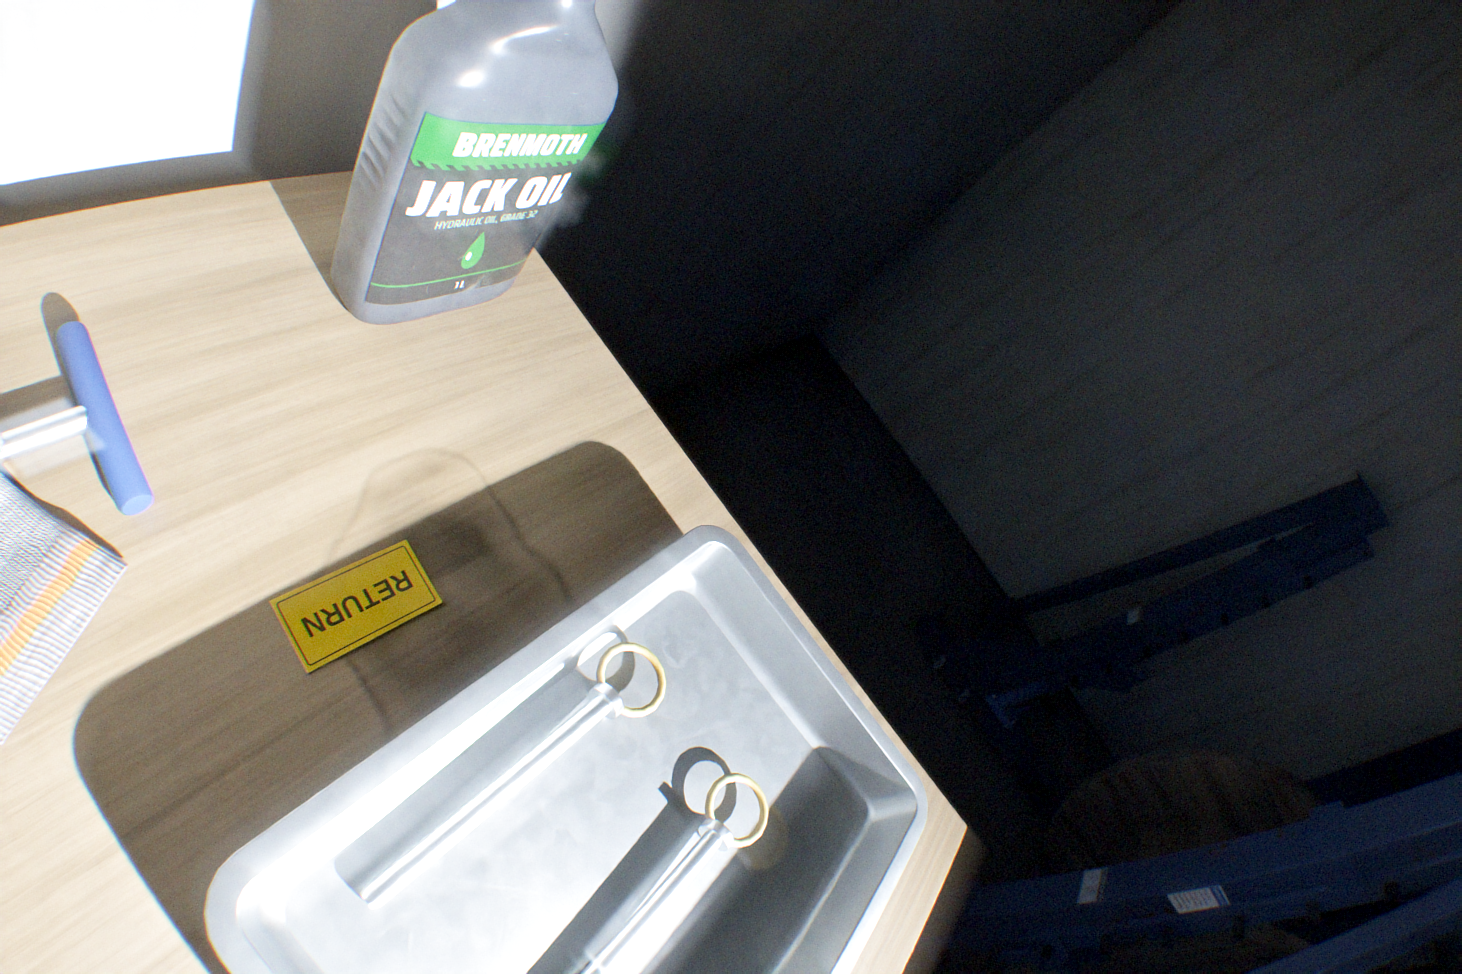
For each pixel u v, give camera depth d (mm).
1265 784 1311
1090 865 1697
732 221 1045
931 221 2033
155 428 222
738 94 703
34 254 204
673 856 282
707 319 1451
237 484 239
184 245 262
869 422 2398
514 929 223
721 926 277
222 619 212
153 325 237
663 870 275
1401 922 488
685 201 874
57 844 139
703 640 358
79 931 131
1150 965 1093
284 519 247
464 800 239
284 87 325
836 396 2340
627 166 701
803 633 357
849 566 1913
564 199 678
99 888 141
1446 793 546
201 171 327
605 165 671
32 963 116
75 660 168
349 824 203
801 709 369
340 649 238
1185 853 821
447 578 286
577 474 364
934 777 1700
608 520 362
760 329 1872
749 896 294
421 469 303
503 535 316
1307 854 651
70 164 248
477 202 285
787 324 2050
